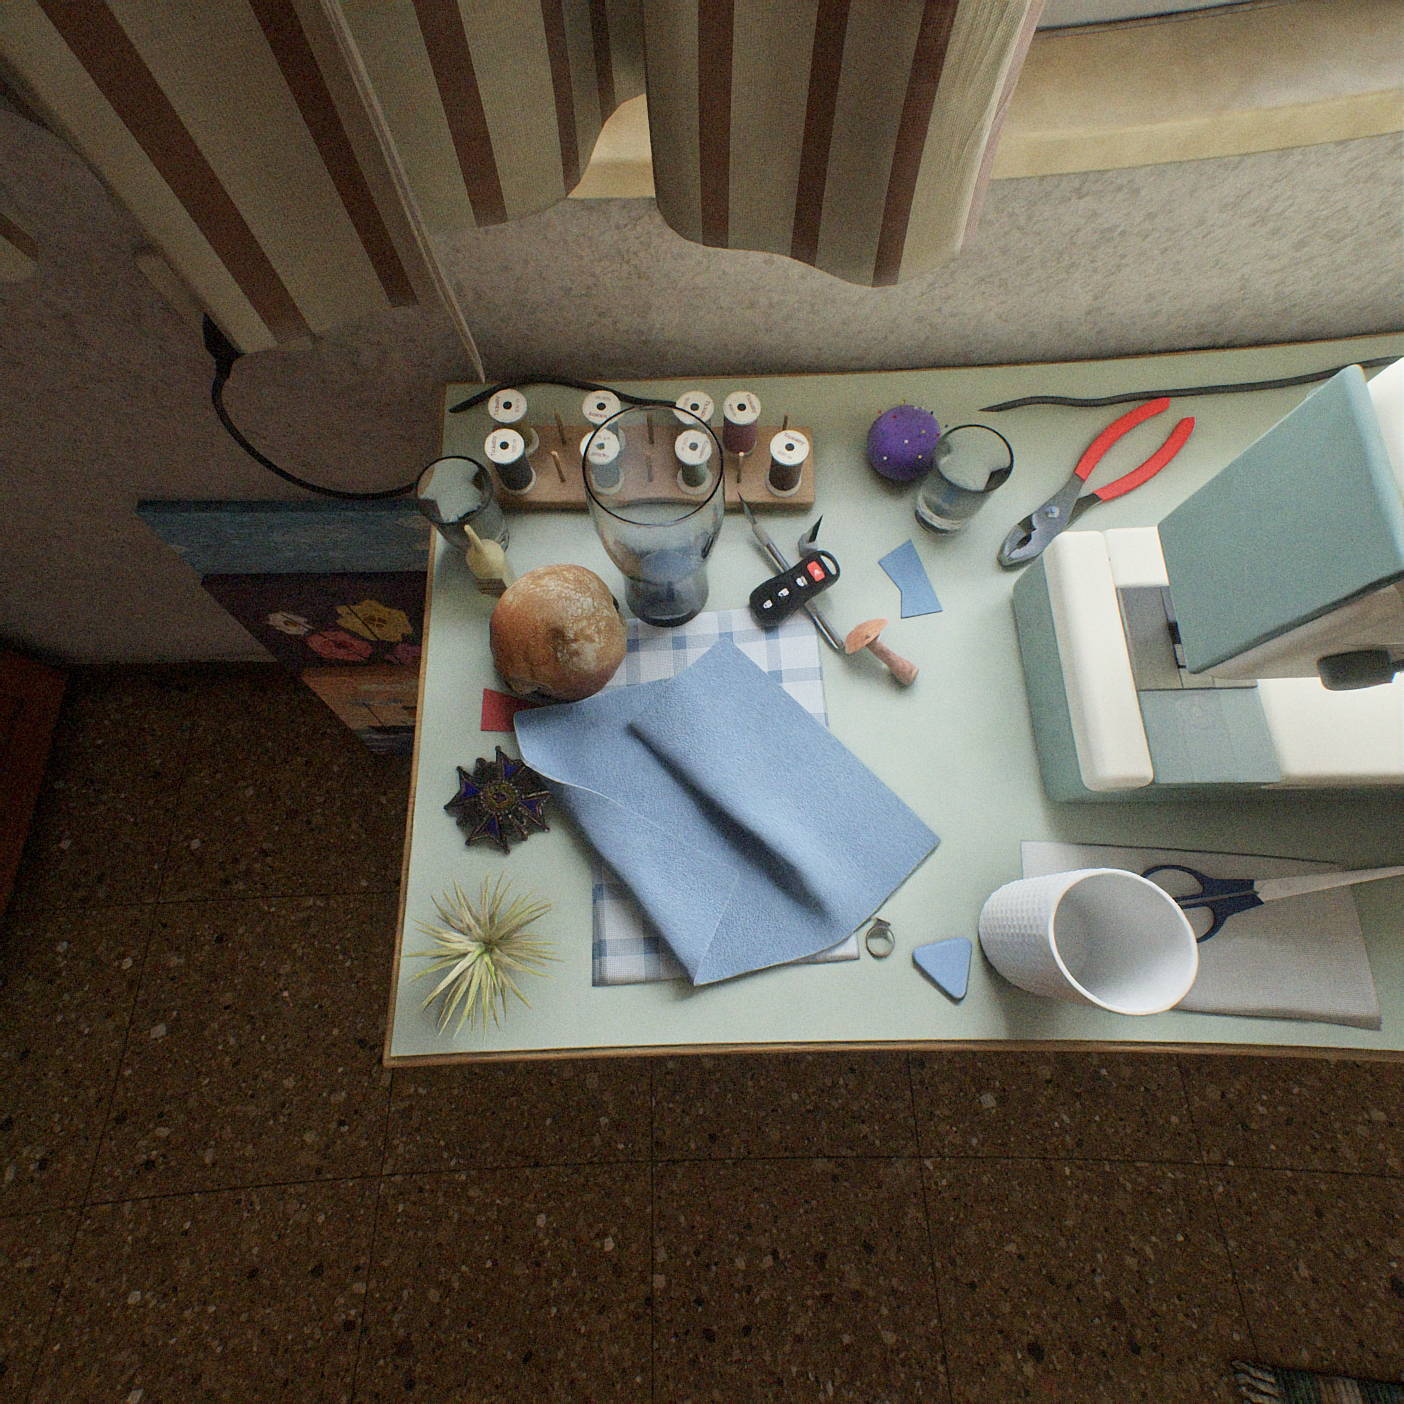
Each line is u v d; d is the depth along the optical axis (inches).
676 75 12.31
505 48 12.50
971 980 19.69
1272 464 13.08
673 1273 43.56
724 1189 44.63
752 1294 43.28
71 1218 44.90
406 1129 45.66
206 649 50.24
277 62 11.13
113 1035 47.40
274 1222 44.54
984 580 22.92
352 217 13.08
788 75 12.26
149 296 23.04
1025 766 21.28
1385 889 20.34
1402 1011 19.54
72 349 25.11
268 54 11.04
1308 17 18.41
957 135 12.04
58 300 23.33
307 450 29.86
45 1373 43.13
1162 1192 44.65
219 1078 46.61
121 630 46.96
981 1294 43.29
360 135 11.85
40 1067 47.02
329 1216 44.55
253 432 28.83
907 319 24.13
